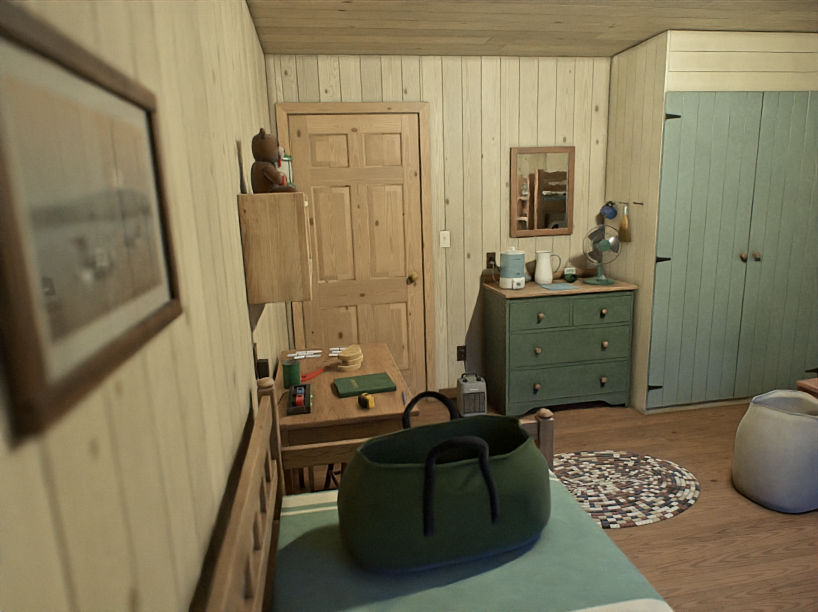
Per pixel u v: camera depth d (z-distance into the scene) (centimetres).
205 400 103.1
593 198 377.6
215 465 107.9
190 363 93.6
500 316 343.2
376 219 353.5
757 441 242.5
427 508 125.6
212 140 129.9
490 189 363.0
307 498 165.2
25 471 41.0
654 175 321.6
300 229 169.3
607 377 354.4
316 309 358.1
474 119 351.6
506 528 132.3
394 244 359.1
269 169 172.7
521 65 350.0
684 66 306.5
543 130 361.3
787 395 259.1
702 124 313.5
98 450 54.0
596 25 288.4
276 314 278.3
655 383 343.6
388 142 345.0
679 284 332.2
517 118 356.6
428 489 126.1
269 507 140.9
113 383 59.2
